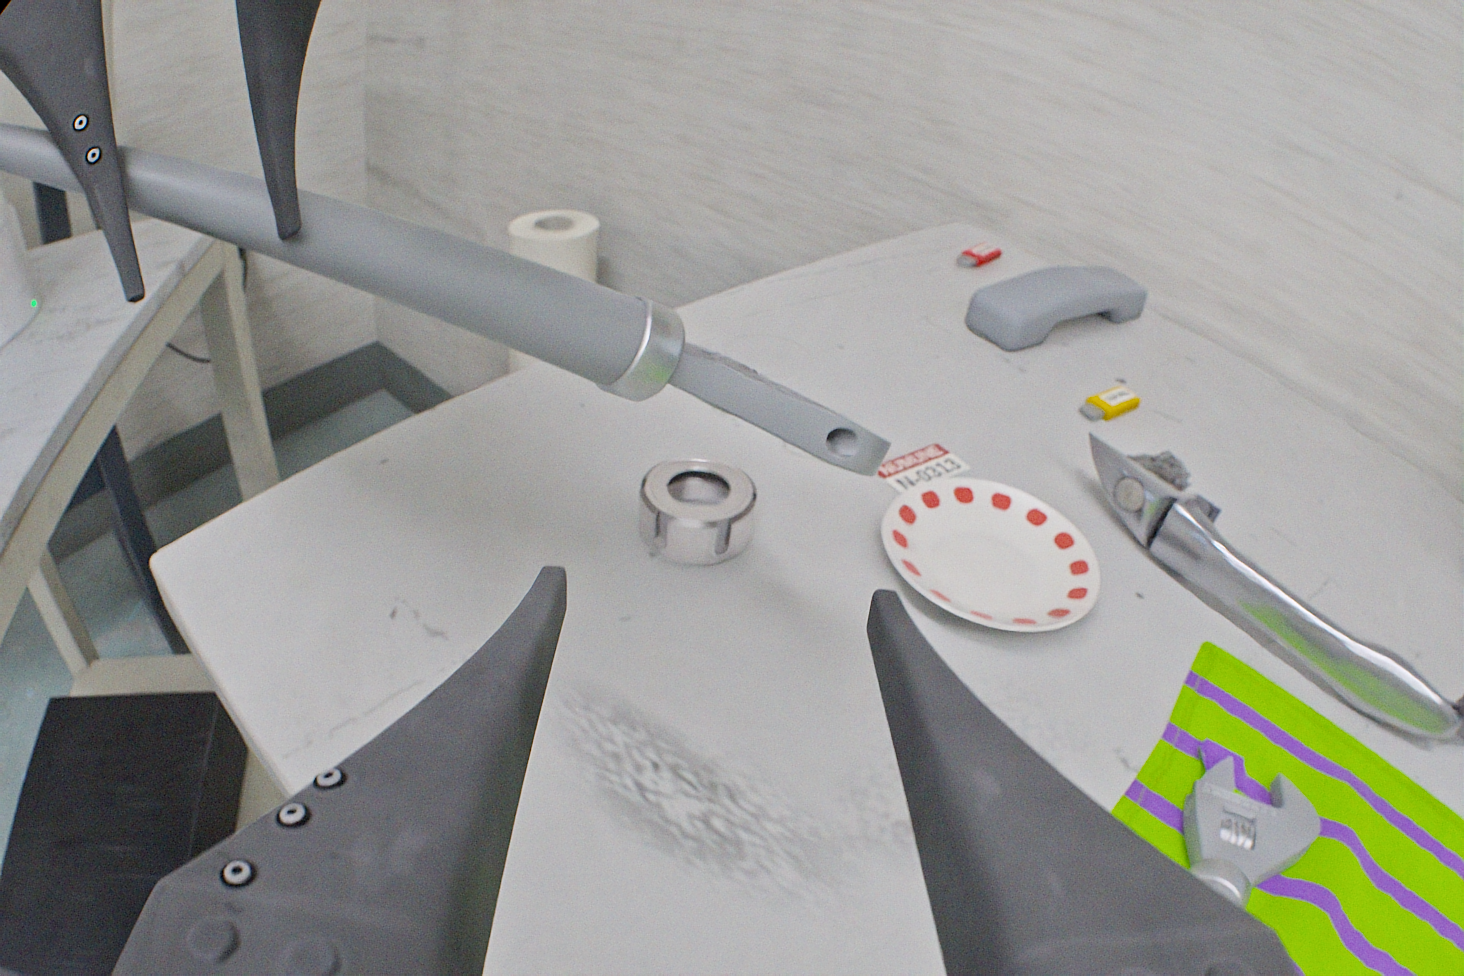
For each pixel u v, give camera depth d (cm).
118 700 73.1
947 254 68.7
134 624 118.4
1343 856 30.1
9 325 41.0
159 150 101.2
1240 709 36.4
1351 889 29.4
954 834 8.7
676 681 33.2
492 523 37.8
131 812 65.1
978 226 76.1
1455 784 35.1
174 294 50.7
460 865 7.2
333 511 36.9
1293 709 37.0
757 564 38.4
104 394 41.6
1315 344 61.3
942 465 45.8
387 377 169.4
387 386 171.3
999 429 49.5
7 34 7.6
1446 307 51.9
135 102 91.7
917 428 48.1
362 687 30.5
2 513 30.4
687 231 98.7
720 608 36.2
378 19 114.7
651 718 31.8
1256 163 56.7
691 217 97.2
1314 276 58.5
